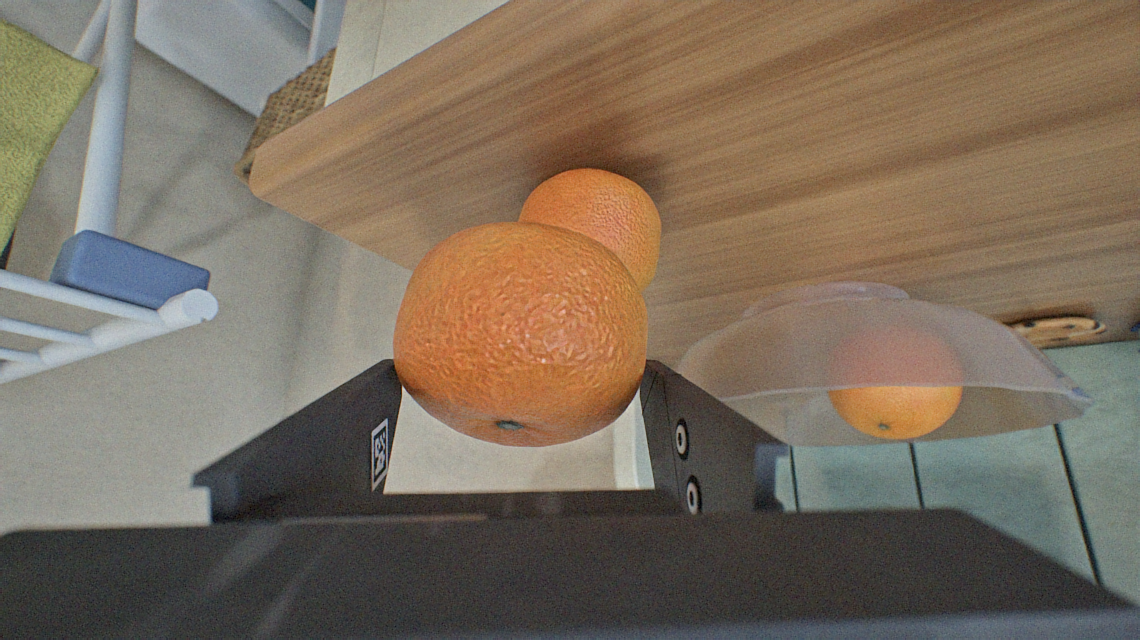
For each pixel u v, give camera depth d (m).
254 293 1.043
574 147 0.208
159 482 0.866
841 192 0.233
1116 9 0.146
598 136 0.202
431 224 0.268
